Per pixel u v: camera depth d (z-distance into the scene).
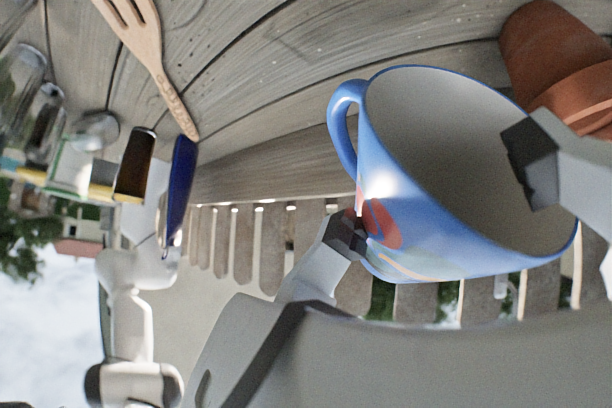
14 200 4.438
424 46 0.133
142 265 0.403
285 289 0.070
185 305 3.654
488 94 0.059
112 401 0.128
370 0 0.102
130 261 0.390
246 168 0.387
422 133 0.095
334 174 0.267
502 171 0.065
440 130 0.089
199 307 3.937
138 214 0.419
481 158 0.077
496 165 0.068
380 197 0.051
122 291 0.330
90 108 0.205
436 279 0.058
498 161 0.066
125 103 0.217
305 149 0.306
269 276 0.437
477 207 0.082
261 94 0.232
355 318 0.051
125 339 0.262
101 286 6.963
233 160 0.422
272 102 0.255
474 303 0.196
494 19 0.076
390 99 0.076
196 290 3.972
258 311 0.059
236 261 0.516
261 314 0.056
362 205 0.073
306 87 0.222
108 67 0.142
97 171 0.545
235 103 0.250
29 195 6.196
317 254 0.074
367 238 0.080
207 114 0.274
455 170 0.095
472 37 0.104
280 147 0.340
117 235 2.840
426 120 0.088
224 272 0.544
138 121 0.273
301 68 0.187
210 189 0.460
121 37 0.106
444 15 0.095
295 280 0.069
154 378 0.214
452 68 0.148
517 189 0.055
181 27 0.123
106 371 0.164
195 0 0.100
